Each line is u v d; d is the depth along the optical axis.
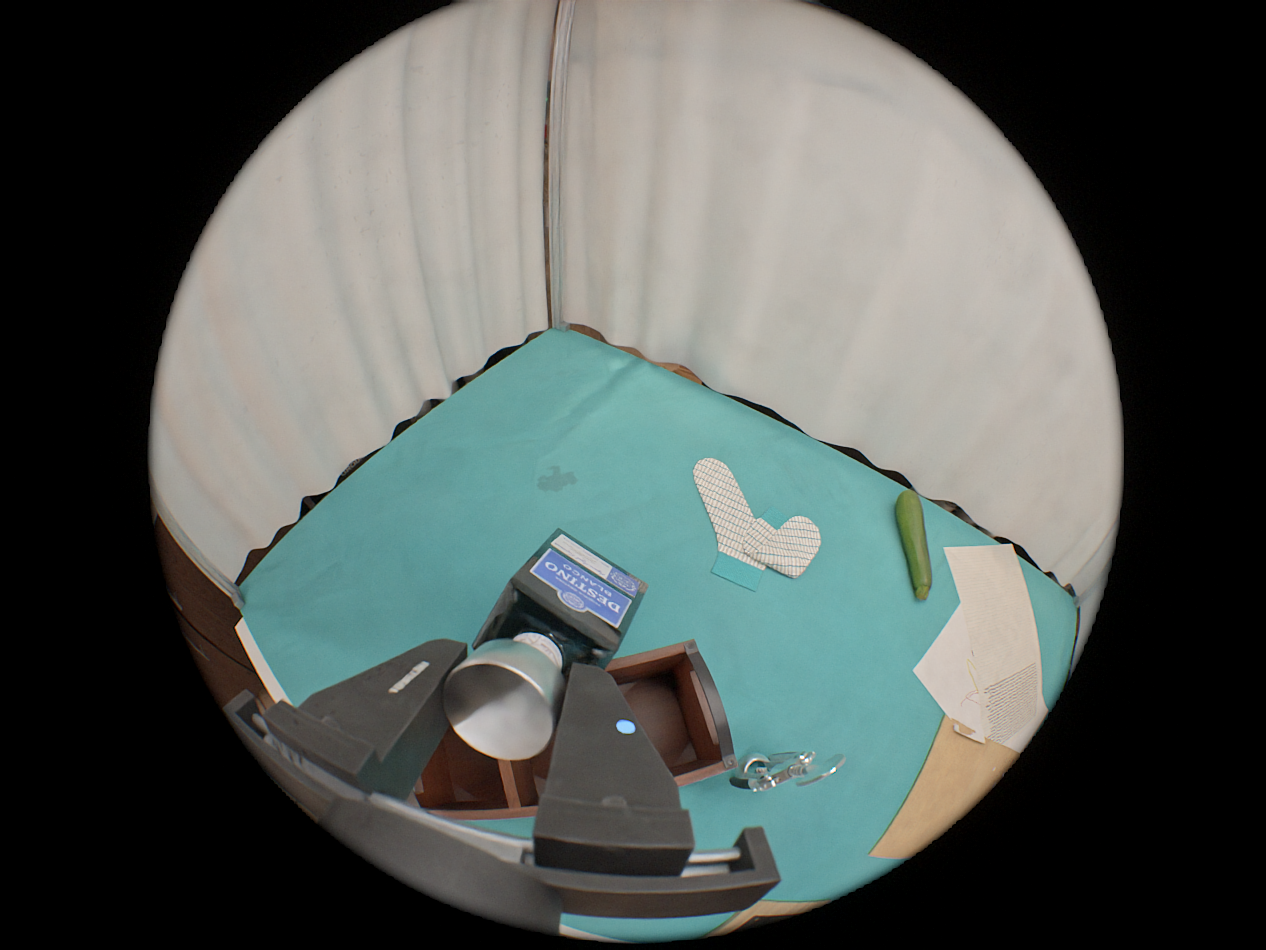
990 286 0.395
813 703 0.415
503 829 0.291
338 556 0.480
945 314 0.471
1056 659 0.390
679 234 0.635
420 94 0.355
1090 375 0.317
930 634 0.473
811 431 0.724
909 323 0.516
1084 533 0.433
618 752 0.094
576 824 0.061
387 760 0.071
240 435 0.370
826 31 0.269
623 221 0.667
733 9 0.307
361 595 0.450
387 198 0.425
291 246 0.334
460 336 0.697
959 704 0.389
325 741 0.060
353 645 0.403
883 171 0.391
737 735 0.389
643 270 0.728
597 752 0.093
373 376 0.566
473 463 0.620
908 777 0.328
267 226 0.287
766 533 0.572
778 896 0.227
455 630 0.444
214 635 0.530
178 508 0.275
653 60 0.436
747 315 0.660
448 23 0.262
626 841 0.057
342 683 0.092
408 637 0.427
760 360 0.714
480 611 0.465
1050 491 0.483
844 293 0.543
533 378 0.771
